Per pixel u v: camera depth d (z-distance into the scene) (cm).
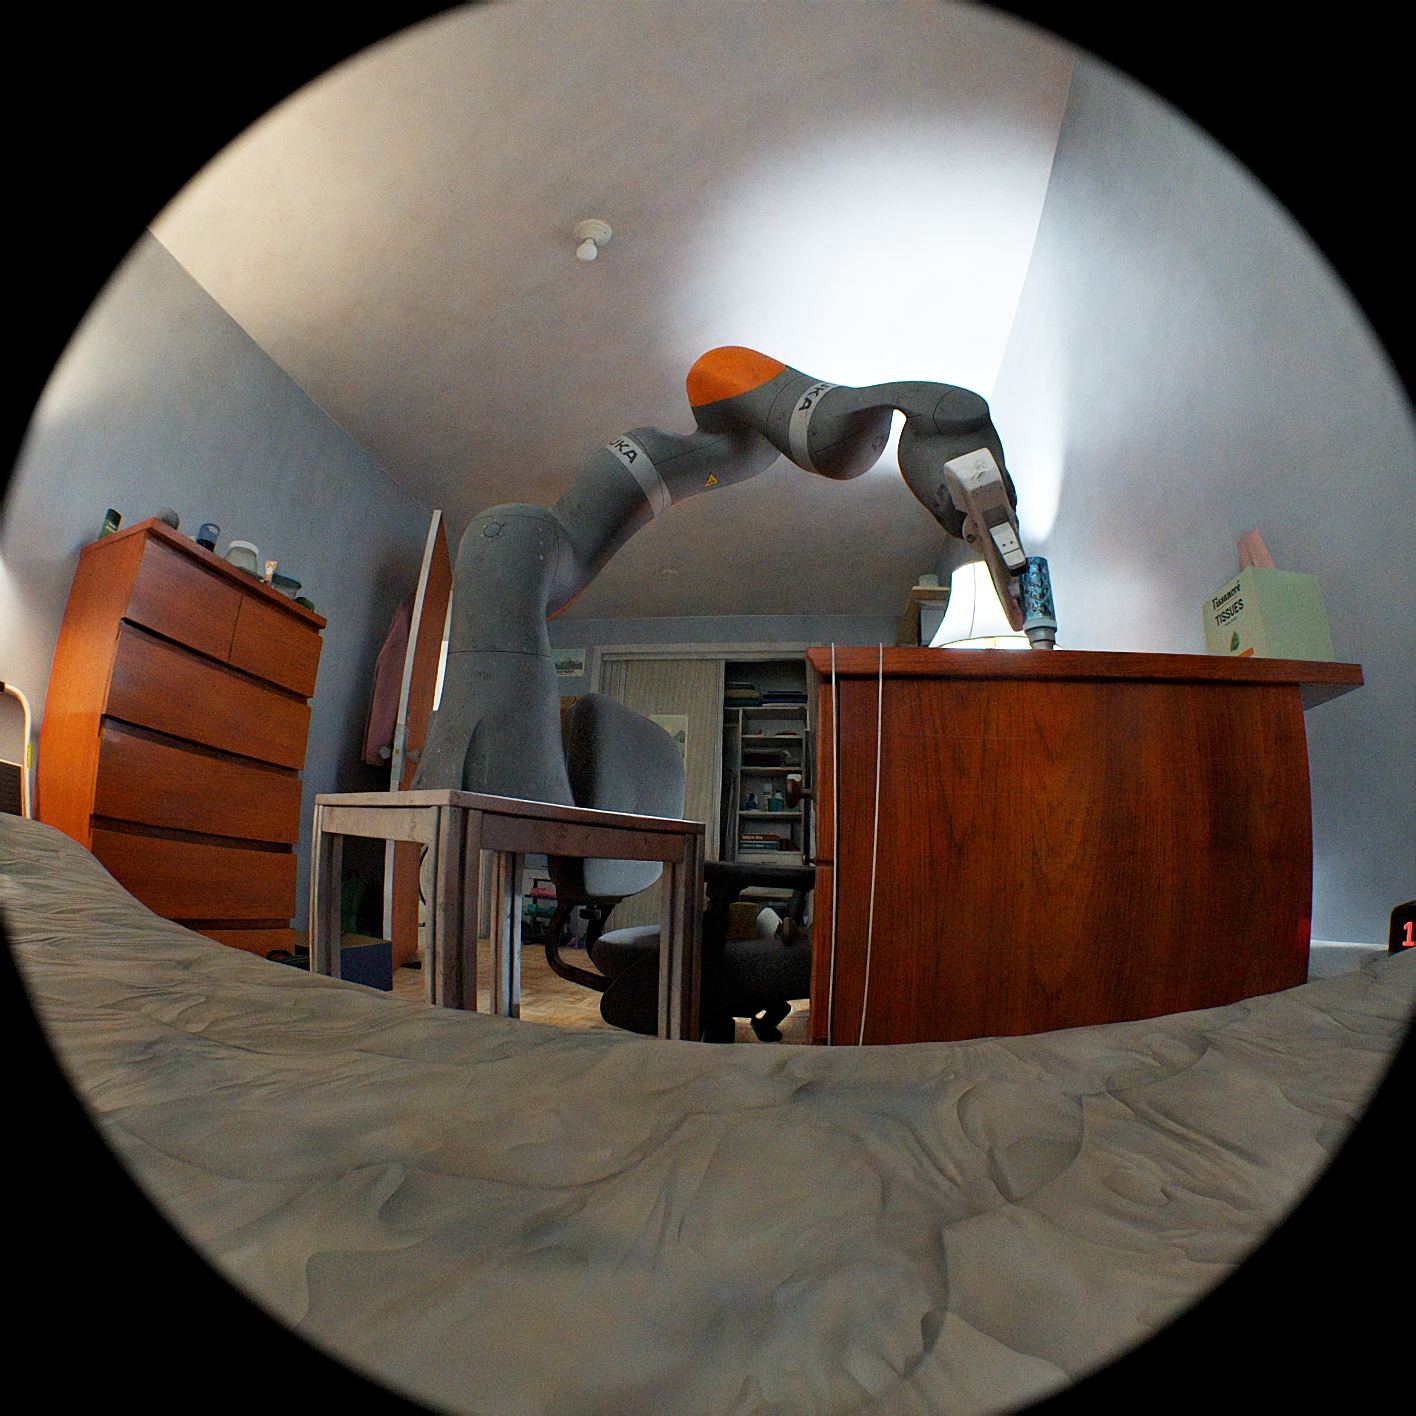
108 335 108.5
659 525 349.9
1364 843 52.0
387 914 236.8
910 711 53.7
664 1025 81.4
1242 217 55.6
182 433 154.2
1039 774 51.1
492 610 83.5
